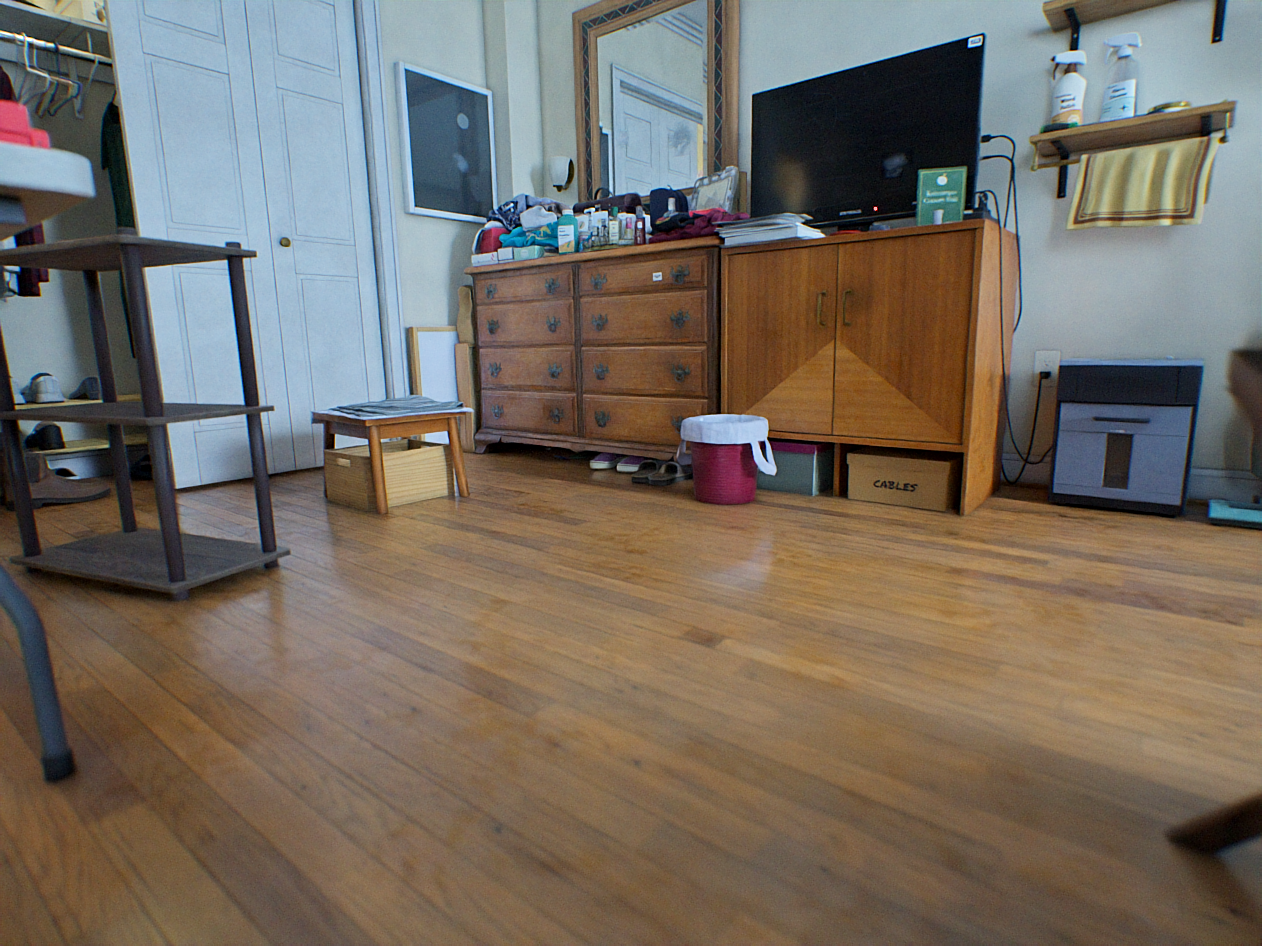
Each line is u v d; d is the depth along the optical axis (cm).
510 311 307.7
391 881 68.9
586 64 323.5
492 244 311.6
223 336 265.6
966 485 199.8
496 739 93.2
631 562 166.2
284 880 69.3
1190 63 196.3
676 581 152.5
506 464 303.5
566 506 223.9
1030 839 72.8
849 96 233.4
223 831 76.5
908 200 226.9
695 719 97.1
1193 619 126.9
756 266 230.6
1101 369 197.9
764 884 67.5
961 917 63.2
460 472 239.3
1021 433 237.2
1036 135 202.4
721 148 287.1
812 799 79.8
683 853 71.8
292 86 276.0
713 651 118.0
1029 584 146.2
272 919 64.6
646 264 258.4
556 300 290.8
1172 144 184.9
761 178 257.4
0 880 70.1
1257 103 189.2
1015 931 61.6
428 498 238.9
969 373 194.4
